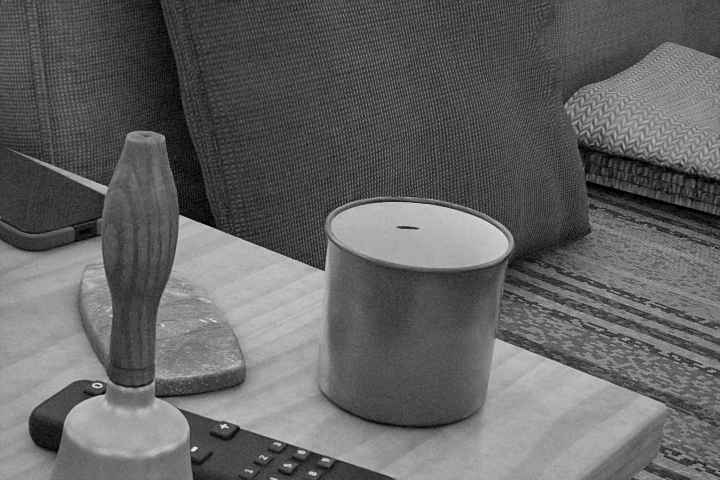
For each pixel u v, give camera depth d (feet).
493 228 2.135
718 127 4.439
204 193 3.451
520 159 3.587
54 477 1.639
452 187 3.394
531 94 3.655
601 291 3.742
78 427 1.609
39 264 2.467
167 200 1.530
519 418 2.115
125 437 1.593
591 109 4.384
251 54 3.008
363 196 3.156
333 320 2.053
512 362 2.286
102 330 2.187
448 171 3.378
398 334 1.990
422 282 1.956
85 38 3.083
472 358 2.041
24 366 2.122
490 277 2.002
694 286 3.832
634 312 3.638
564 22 4.832
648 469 2.925
